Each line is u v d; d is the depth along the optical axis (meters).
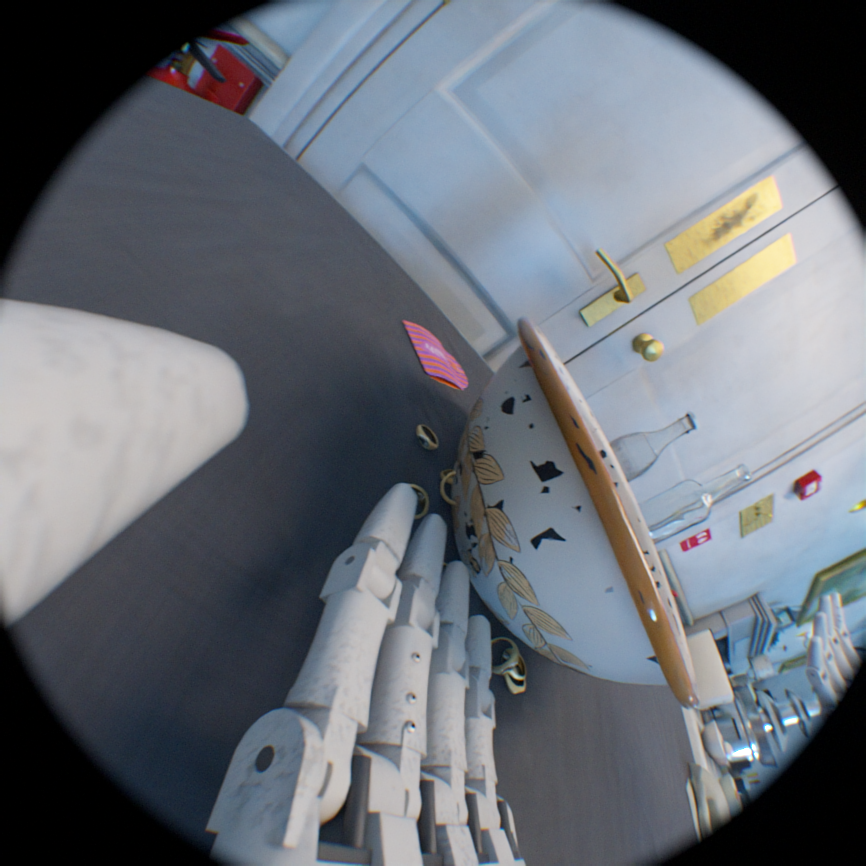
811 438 0.610
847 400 0.520
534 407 0.107
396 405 0.204
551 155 0.403
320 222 0.266
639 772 0.199
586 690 0.204
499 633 0.162
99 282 0.073
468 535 0.136
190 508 0.077
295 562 0.097
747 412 0.621
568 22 0.254
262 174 0.220
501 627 0.167
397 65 0.326
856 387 0.492
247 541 0.087
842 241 0.335
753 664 1.065
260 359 0.129
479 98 0.358
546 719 0.148
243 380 0.116
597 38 0.262
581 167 0.406
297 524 0.106
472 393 0.343
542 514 0.096
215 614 0.068
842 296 0.392
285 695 0.069
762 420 0.624
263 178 0.217
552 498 0.094
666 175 0.379
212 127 0.187
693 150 0.339
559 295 0.553
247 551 0.086
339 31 0.274
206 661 0.059
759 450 0.674
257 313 0.140
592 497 0.075
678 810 0.224
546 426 0.100
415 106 0.372
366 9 0.253
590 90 0.320
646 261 0.480
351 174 0.456
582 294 0.544
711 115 0.292
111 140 0.090
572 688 0.190
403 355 0.253
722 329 0.523
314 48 0.290
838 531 0.824
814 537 0.861
